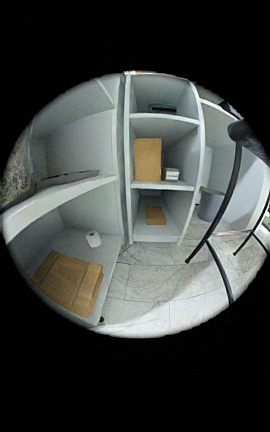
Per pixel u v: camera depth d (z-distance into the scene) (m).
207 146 0.713
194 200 0.322
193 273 0.295
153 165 0.350
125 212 0.449
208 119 0.255
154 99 0.283
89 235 0.335
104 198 0.343
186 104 0.209
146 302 0.203
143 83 0.149
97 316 0.094
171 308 0.166
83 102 0.113
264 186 0.208
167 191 0.732
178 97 0.225
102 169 0.291
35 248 0.221
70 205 0.377
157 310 0.167
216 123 0.256
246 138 0.066
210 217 0.634
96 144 0.250
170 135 0.361
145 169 0.363
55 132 0.213
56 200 0.079
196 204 1.025
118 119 0.224
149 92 0.221
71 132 0.224
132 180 0.375
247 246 0.311
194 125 0.213
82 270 0.180
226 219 0.602
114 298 0.214
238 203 0.467
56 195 0.078
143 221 0.542
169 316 0.134
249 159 0.283
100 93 0.096
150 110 0.227
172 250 0.441
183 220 0.401
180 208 0.447
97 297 0.154
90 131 0.227
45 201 0.064
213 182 0.797
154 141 0.304
